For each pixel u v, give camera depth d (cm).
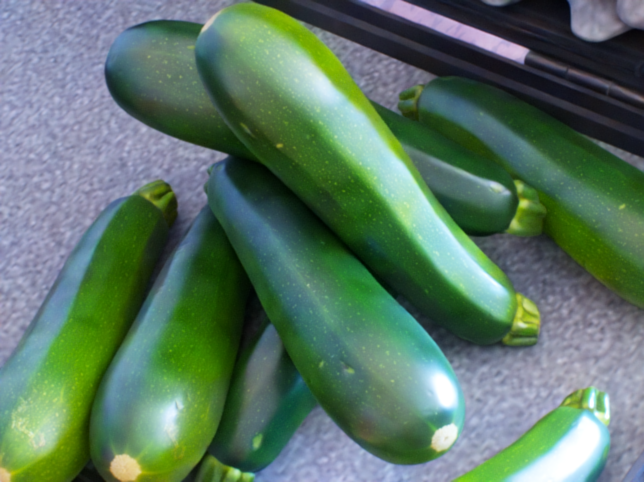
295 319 75.2
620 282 80.0
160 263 89.1
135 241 85.7
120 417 73.9
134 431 73.6
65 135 95.7
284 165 74.9
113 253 84.5
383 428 71.3
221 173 82.1
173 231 90.2
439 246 77.6
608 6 87.3
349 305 74.0
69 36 100.4
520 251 85.8
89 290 82.1
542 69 90.3
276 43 73.1
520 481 72.7
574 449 74.6
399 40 94.3
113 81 80.9
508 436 79.5
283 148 74.2
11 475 74.6
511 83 91.0
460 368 82.2
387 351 72.0
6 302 89.2
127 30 81.5
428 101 88.7
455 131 87.3
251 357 79.6
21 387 76.1
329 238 77.6
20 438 74.6
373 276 81.6
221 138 80.4
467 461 79.1
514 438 79.4
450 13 92.8
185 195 91.6
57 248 90.8
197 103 79.7
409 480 79.0
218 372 77.5
